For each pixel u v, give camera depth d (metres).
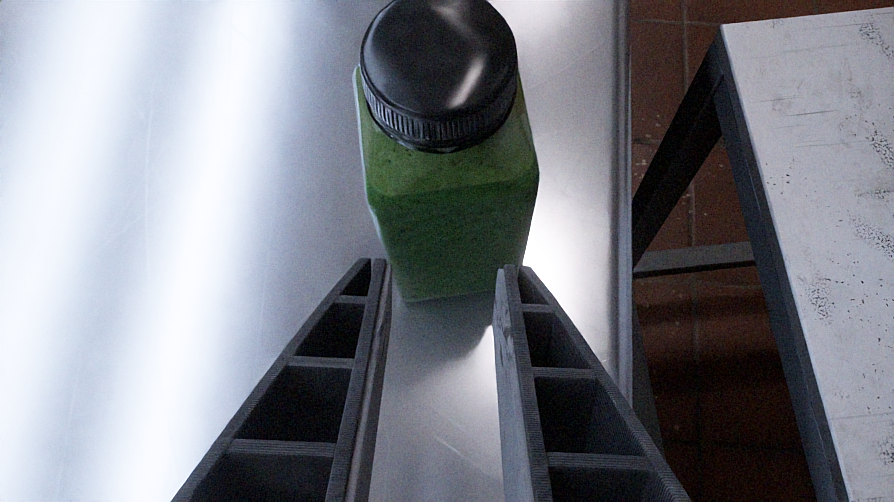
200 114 0.334
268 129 0.330
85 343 0.298
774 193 0.460
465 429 0.281
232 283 0.305
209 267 0.308
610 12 0.346
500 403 0.103
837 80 0.487
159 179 0.323
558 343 0.105
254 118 0.332
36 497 0.278
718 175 1.221
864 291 0.436
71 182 0.324
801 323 0.432
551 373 0.092
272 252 0.309
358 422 0.083
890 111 0.477
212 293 0.304
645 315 1.143
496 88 0.174
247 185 0.321
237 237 0.312
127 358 0.295
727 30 0.503
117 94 0.339
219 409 0.287
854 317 0.431
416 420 0.283
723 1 1.343
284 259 0.308
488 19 0.181
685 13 1.336
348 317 0.106
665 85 1.285
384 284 0.111
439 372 0.289
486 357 0.290
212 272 0.307
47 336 0.300
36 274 0.310
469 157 0.194
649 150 1.242
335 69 0.340
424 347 0.293
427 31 0.180
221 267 0.308
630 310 0.301
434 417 0.283
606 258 0.303
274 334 0.297
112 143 0.330
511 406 0.089
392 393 0.287
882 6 1.327
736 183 0.509
